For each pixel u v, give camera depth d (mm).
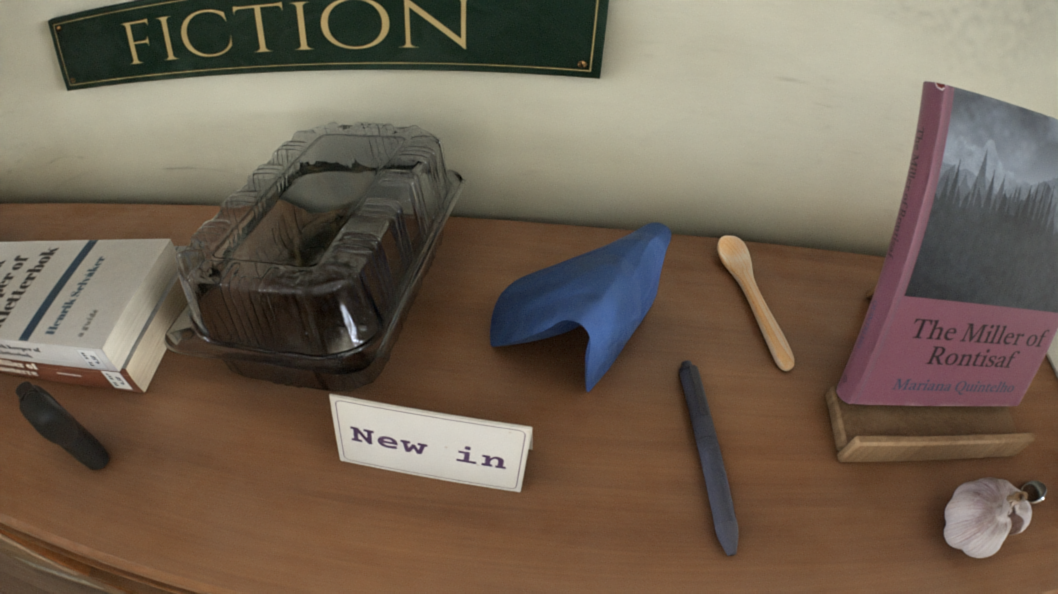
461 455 292
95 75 399
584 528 286
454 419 279
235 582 250
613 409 345
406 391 351
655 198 478
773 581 258
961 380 310
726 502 286
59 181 510
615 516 292
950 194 260
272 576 255
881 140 403
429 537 280
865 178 433
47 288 331
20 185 516
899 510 285
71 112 440
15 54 383
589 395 352
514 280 427
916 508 285
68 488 277
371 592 254
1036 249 266
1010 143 241
